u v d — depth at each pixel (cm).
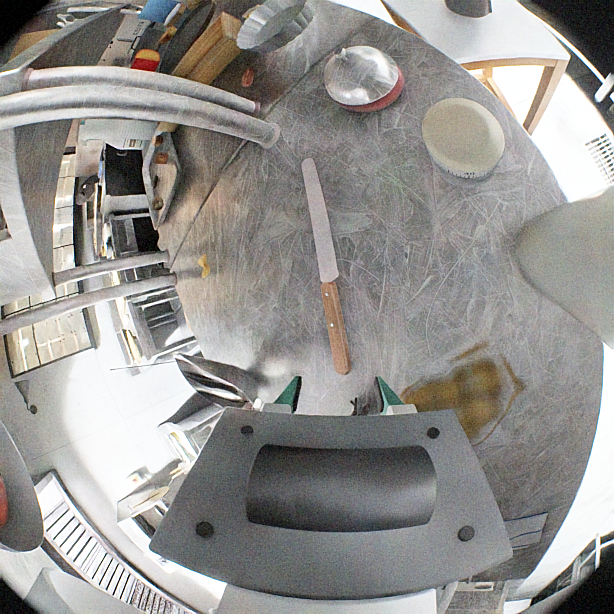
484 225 13.9
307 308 28.9
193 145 36.1
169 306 213.3
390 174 17.9
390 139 16.4
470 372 17.6
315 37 14.5
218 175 33.2
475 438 17.8
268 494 5.3
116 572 50.9
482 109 6.9
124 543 83.4
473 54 10.9
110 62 80.3
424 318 19.8
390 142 16.6
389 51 11.3
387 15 38.6
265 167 26.7
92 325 151.4
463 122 8.2
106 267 40.8
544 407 11.9
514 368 14.3
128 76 9.9
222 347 46.1
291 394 13.8
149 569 79.4
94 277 163.3
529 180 9.5
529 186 9.8
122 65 94.7
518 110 33.8
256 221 30.4
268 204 28.2
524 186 10.1
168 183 46.1
